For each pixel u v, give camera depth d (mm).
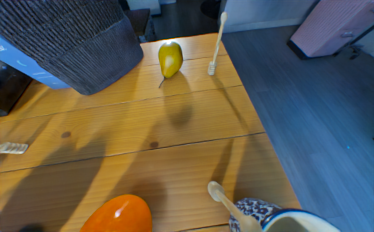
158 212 145
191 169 165
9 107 227
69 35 161
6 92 217
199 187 155
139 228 92
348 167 807
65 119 219
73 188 163
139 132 197
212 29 1749
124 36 222
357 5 849
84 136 200
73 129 207
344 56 1330
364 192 736
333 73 1216
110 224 84
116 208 95
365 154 839
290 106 1059
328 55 1350
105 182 164
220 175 160
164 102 223
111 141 192
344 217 688
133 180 163
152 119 207
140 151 183
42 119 222
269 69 1291
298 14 1574
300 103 1068
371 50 1293
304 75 1223
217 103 214
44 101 244
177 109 213
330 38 1046
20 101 249
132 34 238
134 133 196
